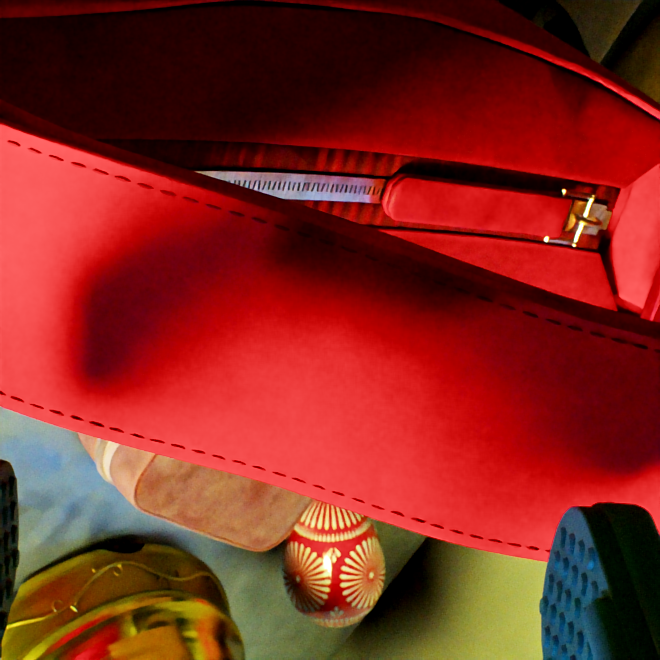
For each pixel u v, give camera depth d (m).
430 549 0.765
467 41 0.305
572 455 0.186
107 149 0.177
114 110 0.231
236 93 0.256
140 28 0.226
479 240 0.329
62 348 0.189
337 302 0.179
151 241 0.178
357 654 0.760
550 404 0.180
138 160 0.177
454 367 0.179
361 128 0.287
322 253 0.175
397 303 0.176
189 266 0.179
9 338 0.190
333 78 0.275
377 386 0.184
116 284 0.182
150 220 0.176
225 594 0.615
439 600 0.746
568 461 0.187
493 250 0.335
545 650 0.165
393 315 0.177
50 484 0.521
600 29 0.465
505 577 0.729
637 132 0.339
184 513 0.506
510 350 0.175
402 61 0.292
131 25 0.223
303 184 0.283
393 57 0.289
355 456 0.193
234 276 0.179
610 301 0.361
